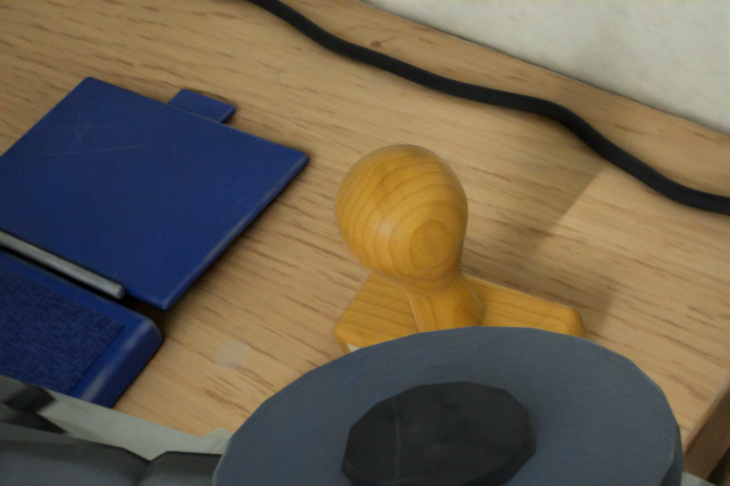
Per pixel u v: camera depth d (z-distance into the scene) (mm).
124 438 65
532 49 506
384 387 60
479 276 456
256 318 471
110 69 561
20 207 515
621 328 430
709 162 456
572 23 480
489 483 54
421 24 528
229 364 463
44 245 499
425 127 498
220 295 481
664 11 445
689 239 441
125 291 479
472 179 479
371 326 434
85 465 60
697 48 448
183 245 484
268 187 493
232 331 471
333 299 467
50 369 466
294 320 466
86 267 488
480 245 462
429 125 498
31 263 497
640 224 450
